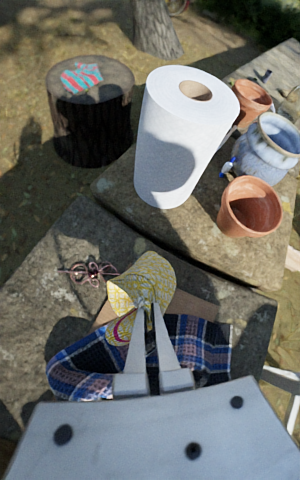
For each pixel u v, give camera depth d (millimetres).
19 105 760
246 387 55
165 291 148
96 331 156
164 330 91
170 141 207
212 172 455
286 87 1144
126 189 318
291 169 635
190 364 161
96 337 151
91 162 883
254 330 271
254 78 943
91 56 804
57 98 570
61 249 197
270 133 493
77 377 94
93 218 255
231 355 225
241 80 579
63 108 609
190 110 197
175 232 323
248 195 393
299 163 677
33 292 139
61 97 580
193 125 192
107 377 109
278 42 4377
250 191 386
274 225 331
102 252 234
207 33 3313
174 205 343
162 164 237
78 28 1502
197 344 198
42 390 75
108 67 828
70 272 185
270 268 372
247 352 238
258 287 368
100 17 1864
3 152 594
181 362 162
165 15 1628
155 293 127
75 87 641
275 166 392
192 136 205
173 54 1963
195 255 326
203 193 407
